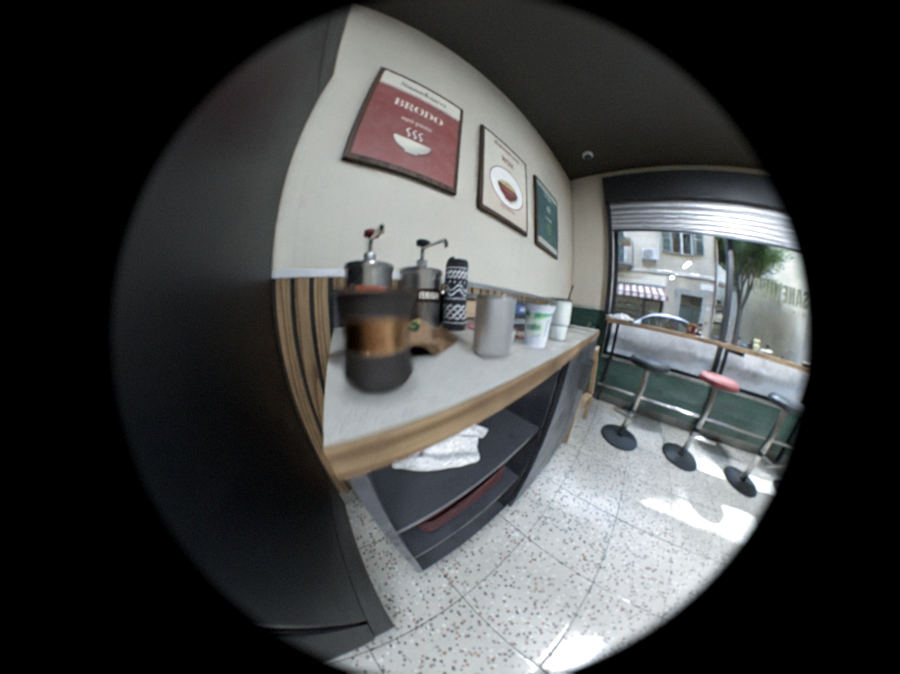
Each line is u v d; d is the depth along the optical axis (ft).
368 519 1.648
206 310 0.281
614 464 2.491
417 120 1.224
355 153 1.041
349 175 1.162
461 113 1.498
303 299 1.249
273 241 0.926
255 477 0.369
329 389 0.453
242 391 0.508
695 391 2.420
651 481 1.678
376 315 0.393
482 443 1.332
